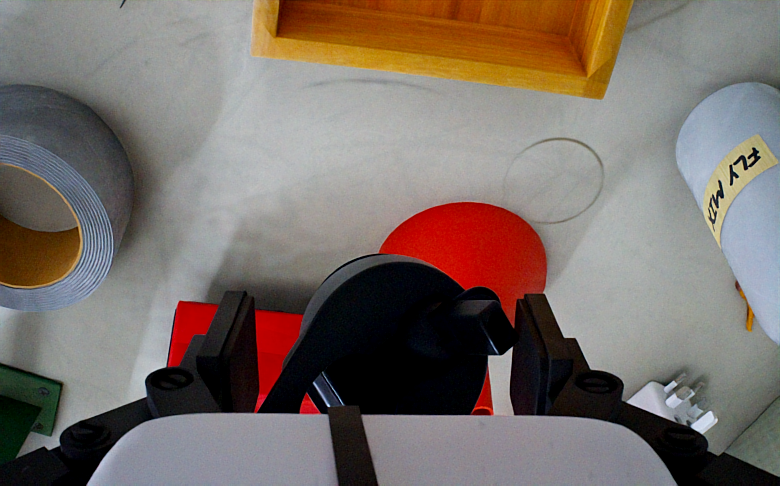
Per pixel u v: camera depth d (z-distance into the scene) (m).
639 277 0.481
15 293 0.408
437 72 0.338
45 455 0.154
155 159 0.418
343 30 0.340
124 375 0.517
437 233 0.436
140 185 0.428
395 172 0.429
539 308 0.202
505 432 0.140
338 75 0.394
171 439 0.136
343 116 0.408
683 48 0.390
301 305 0.484
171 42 0.379
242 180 0.429
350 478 0.119
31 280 0.410
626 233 0.460
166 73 0.389
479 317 0.203
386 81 0.397
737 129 0.373
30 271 0.416
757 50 0.390
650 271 0.478
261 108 0.403
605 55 0.334
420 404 0.223
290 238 0.453
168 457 0.130
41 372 0.514
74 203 0.376
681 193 0.444
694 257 0.473
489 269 0.431
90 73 0.386
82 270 0.401
